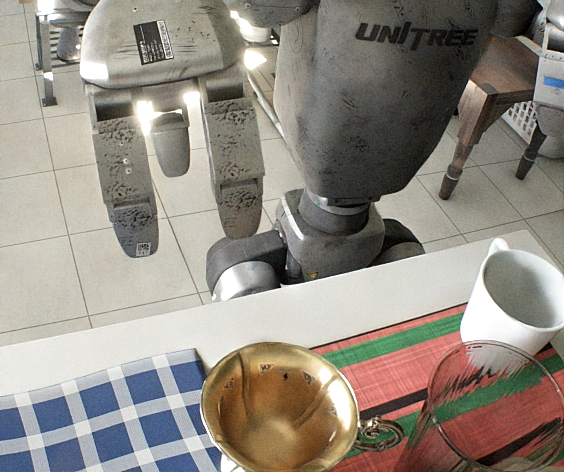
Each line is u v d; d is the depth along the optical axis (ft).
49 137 6.743
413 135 2.213
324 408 1.255
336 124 2.098
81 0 1.505
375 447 1.209
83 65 0.992
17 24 8.542
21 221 5.780
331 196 2.379
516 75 6.332
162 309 5.308
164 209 6.185
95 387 1.441
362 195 2.411
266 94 7.961
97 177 6.381
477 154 7.731
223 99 1.061
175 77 0.994
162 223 6.043
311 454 1.235
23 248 5.545
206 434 1.400
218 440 1.105
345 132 2.125
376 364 1.609
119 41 0.994
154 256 5.725
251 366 1.263
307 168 2.287
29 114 7.000
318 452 1.213
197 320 1.639
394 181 2.399
